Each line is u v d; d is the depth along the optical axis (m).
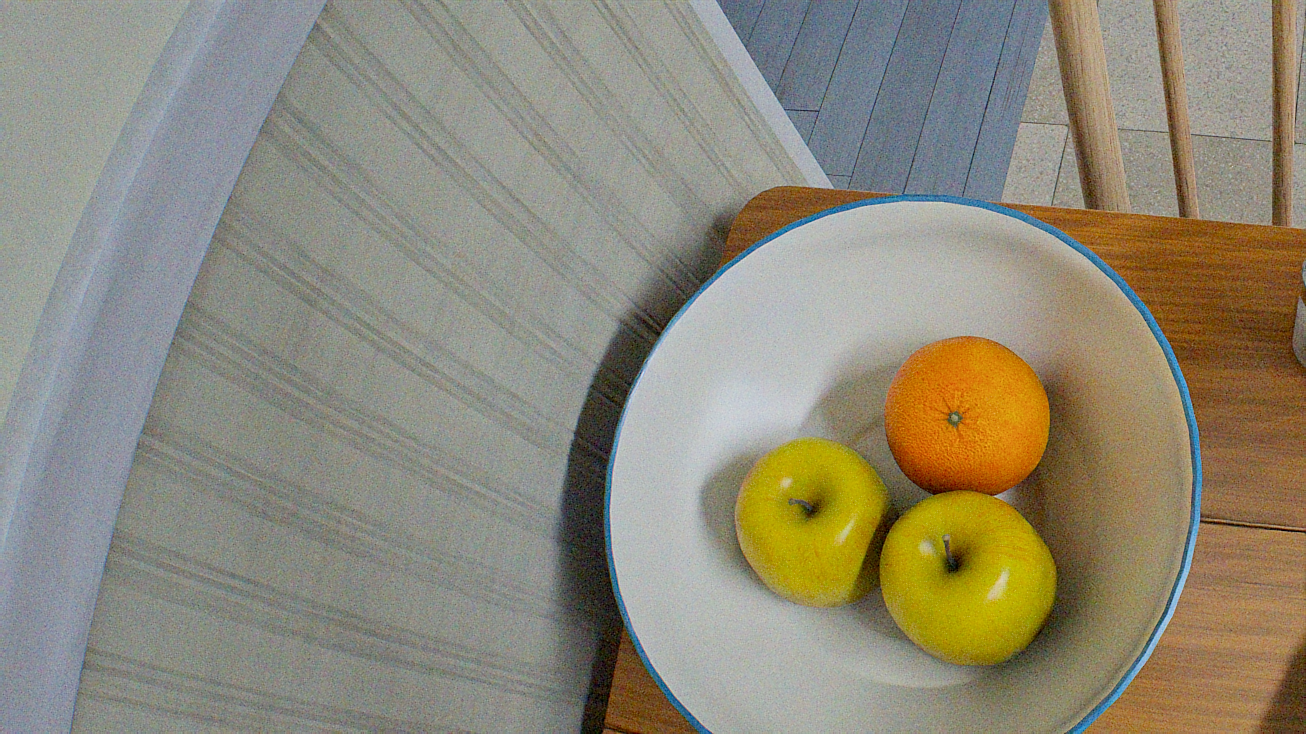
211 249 0.266
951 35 1.592
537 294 0.464
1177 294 0.565
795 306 0.518
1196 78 1.532
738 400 0.509
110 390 0.216
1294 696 0.475
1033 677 0.457
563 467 0.491
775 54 1.602
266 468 0.294
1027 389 0.480
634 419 0.463
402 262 0.368
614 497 0.444
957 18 1.606
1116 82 1.537
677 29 0.563
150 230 0.231
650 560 0.451
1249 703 0.475
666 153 0.569
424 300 0.383
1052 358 0.520
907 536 0.443
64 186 0.201
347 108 0.327
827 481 0.459
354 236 0.338
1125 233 0.581
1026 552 0.442
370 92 0.339
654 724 0.477
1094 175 0.717
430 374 0.389
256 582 0.285
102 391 0.213
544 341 0.472
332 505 0.329
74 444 0.201
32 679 0.175
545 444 0.475
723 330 0.500
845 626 0.487
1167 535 0.456
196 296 0.260
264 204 0.289
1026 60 1.563
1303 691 0.476
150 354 0.233
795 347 0.522
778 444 0.520
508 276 0.441
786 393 0.522
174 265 0.242
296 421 0.310
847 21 1.619
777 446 0.468
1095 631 0.458
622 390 0.544
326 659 0.319
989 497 0.459
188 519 0.254
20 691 0.170
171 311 0.243
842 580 0.449
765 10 1.644
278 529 0.299
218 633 0.264
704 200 0.617
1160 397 0.474
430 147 0.379
